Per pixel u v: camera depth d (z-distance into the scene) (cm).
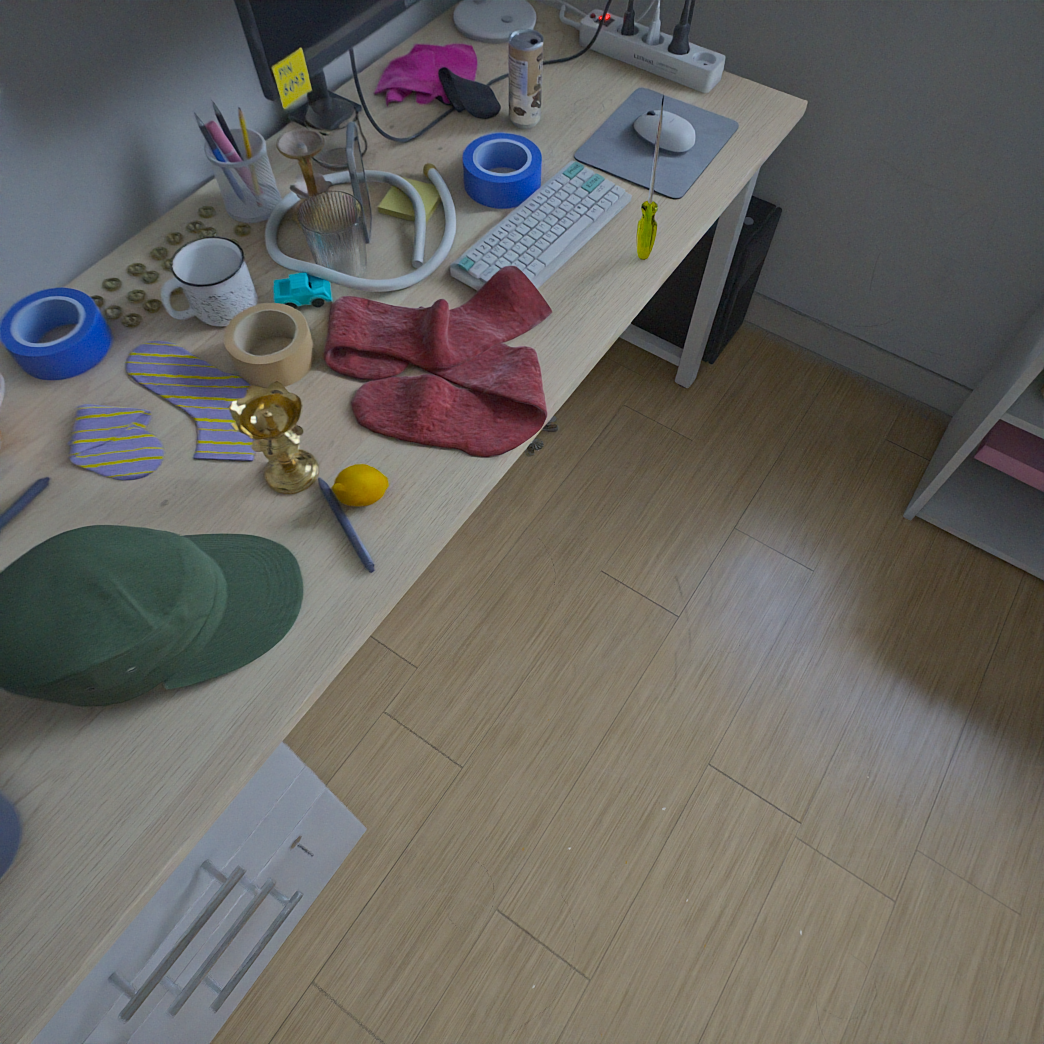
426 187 118.9
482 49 139.7
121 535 77.4
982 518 172.7
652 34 133.4
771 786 147.0
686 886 138.1
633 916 135.6
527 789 146.1
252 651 81.3
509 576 168.3
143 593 73.4
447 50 135.4
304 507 91.3
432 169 119.3
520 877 138.5
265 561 85.5
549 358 103.4
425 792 145.5
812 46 150.3
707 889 138.0
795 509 177.8
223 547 85.7
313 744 149.7
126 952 80.8
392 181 117.8
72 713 78.7
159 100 110.3
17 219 101.9
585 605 165.1
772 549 172.5
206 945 99.7
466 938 133.6
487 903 136.3
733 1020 128.2
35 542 88.4
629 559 170.8
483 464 94.7
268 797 92.5
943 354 182.2
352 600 85.4
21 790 74.9
